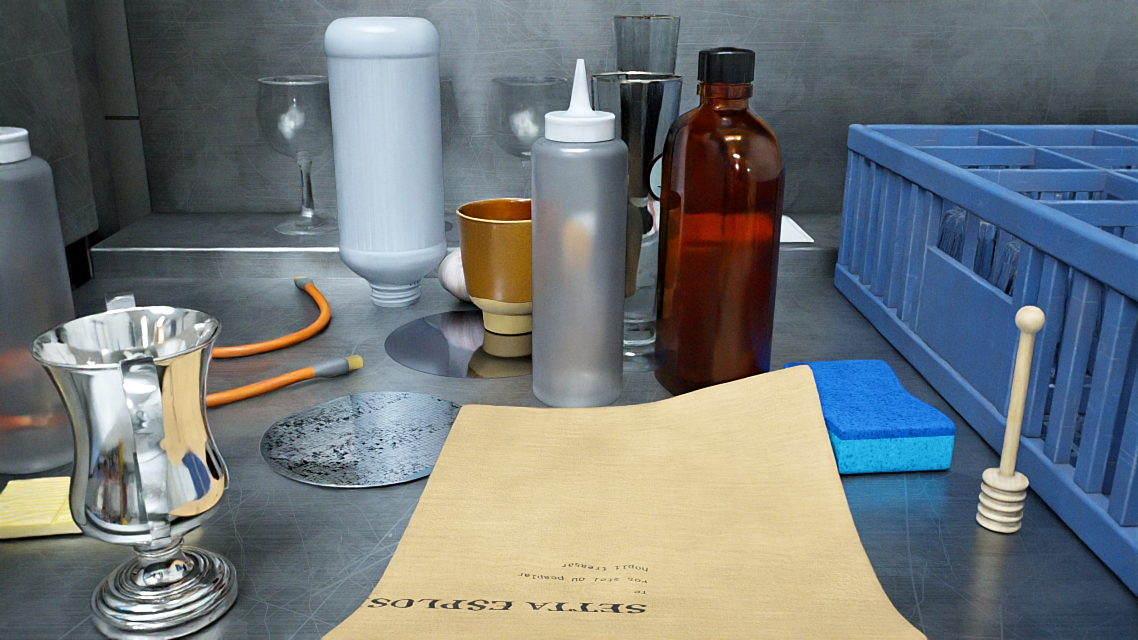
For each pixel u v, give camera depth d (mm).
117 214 976
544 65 960
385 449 547
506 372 662
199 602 397
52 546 455
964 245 637
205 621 396
